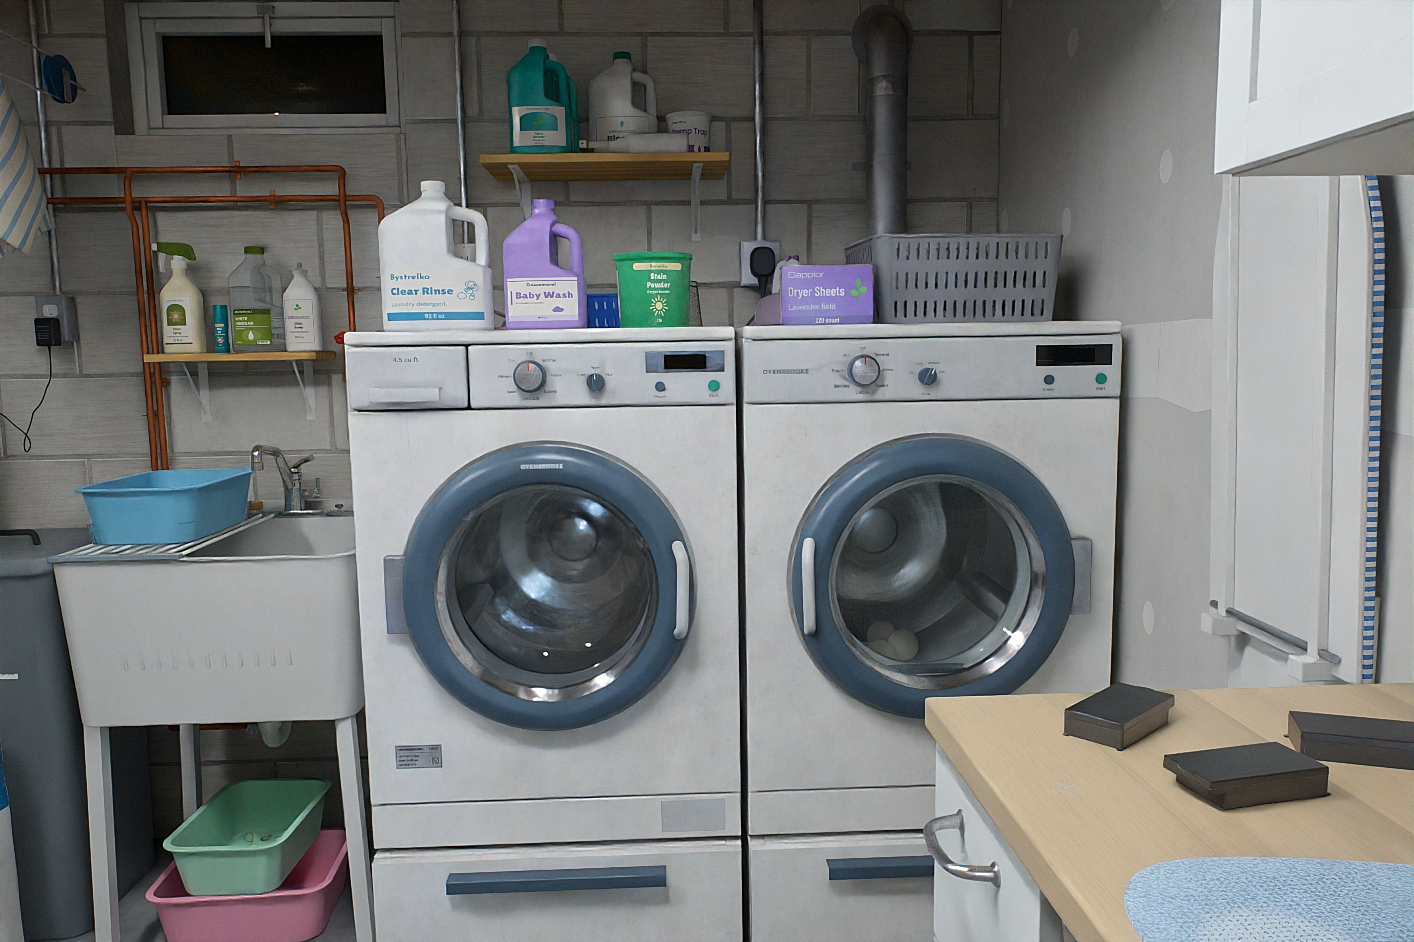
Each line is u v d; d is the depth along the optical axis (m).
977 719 0.986
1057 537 1.828
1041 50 2.276
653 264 1.832
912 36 2.524
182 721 2.050
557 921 1.902
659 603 1.817
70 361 2.532
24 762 2.170
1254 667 1.480
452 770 1.879
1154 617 1.806
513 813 1.896
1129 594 1.901
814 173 2.558
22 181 2.118
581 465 1.776
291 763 2.682
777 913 1.919
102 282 2.513
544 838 1.905
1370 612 1.217
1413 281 1.168
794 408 1.826
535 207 1.850
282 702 2.052
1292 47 0.883
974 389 1.830
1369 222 1.165
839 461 1.841
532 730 1.877
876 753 1.912
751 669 1.881
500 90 2.500
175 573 1.997
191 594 2.006
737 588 1.863
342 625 2.037
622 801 1.903
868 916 1.928
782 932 1.925
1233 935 0.616
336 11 2.555
